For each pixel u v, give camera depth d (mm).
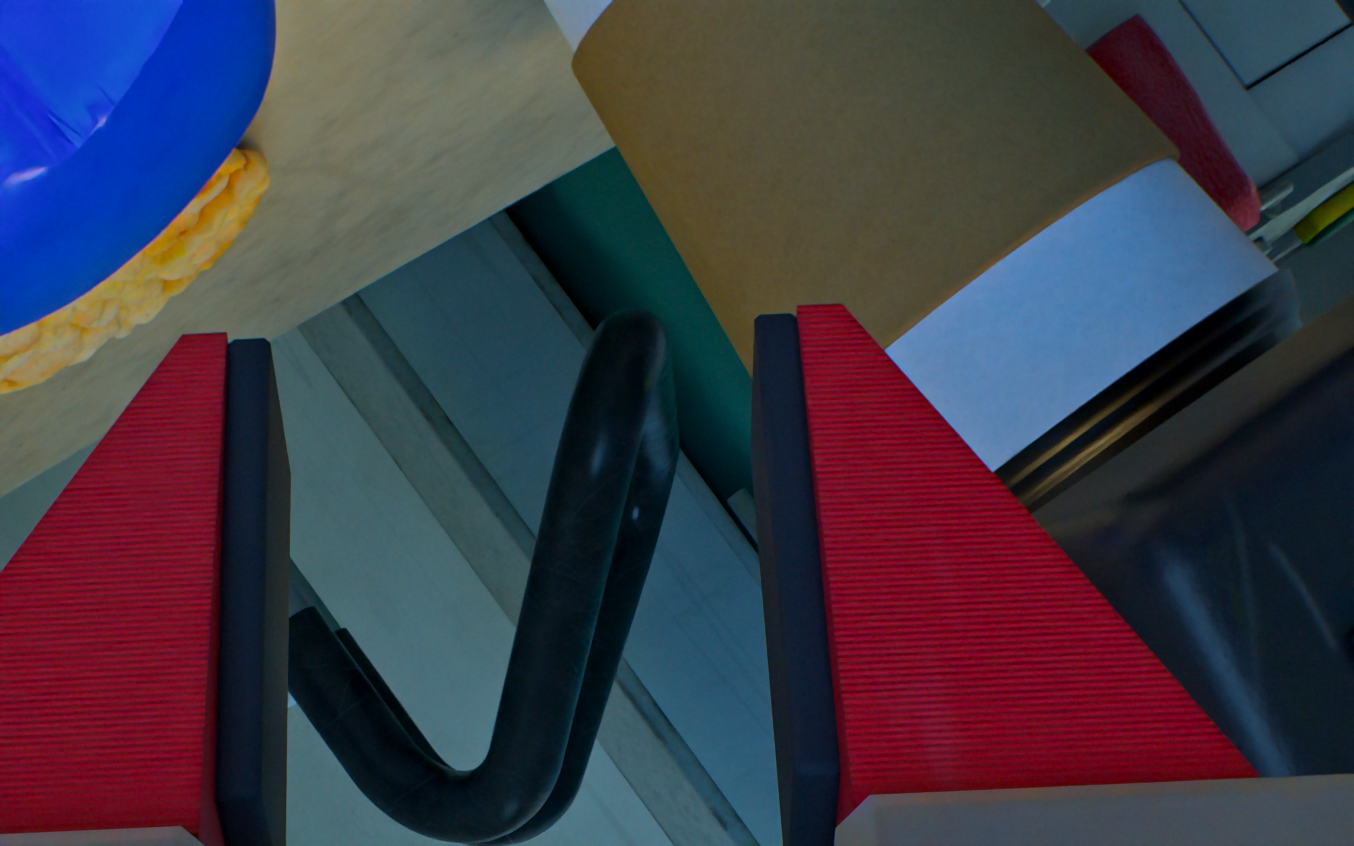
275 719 148
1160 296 390
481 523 1680
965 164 390
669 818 1694
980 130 391
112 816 134
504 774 1270
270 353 153
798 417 149
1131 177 397
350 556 1835
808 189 395
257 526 147
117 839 130
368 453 1755
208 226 422
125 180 245
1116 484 238
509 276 1708
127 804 134
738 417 1688
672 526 1697
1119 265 390
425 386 1671
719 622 1690
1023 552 142
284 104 418
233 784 140
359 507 1796
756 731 1679
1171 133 3189
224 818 141
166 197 254
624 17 404
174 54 237
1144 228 393
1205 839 128
